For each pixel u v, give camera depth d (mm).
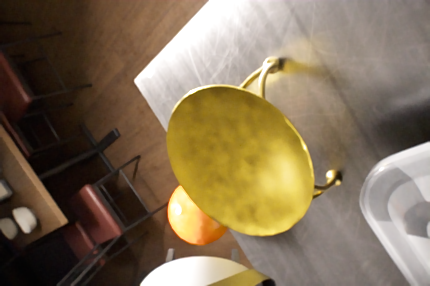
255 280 139
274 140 155
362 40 169
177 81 260
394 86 169
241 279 136
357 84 180
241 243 301
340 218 225
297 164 151
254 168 174
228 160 184
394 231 153
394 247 157
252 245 293
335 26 173
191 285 135
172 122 187
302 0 178
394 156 141
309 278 268
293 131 143
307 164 146
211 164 192
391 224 152
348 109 189
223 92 157
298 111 208
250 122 160
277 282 295
